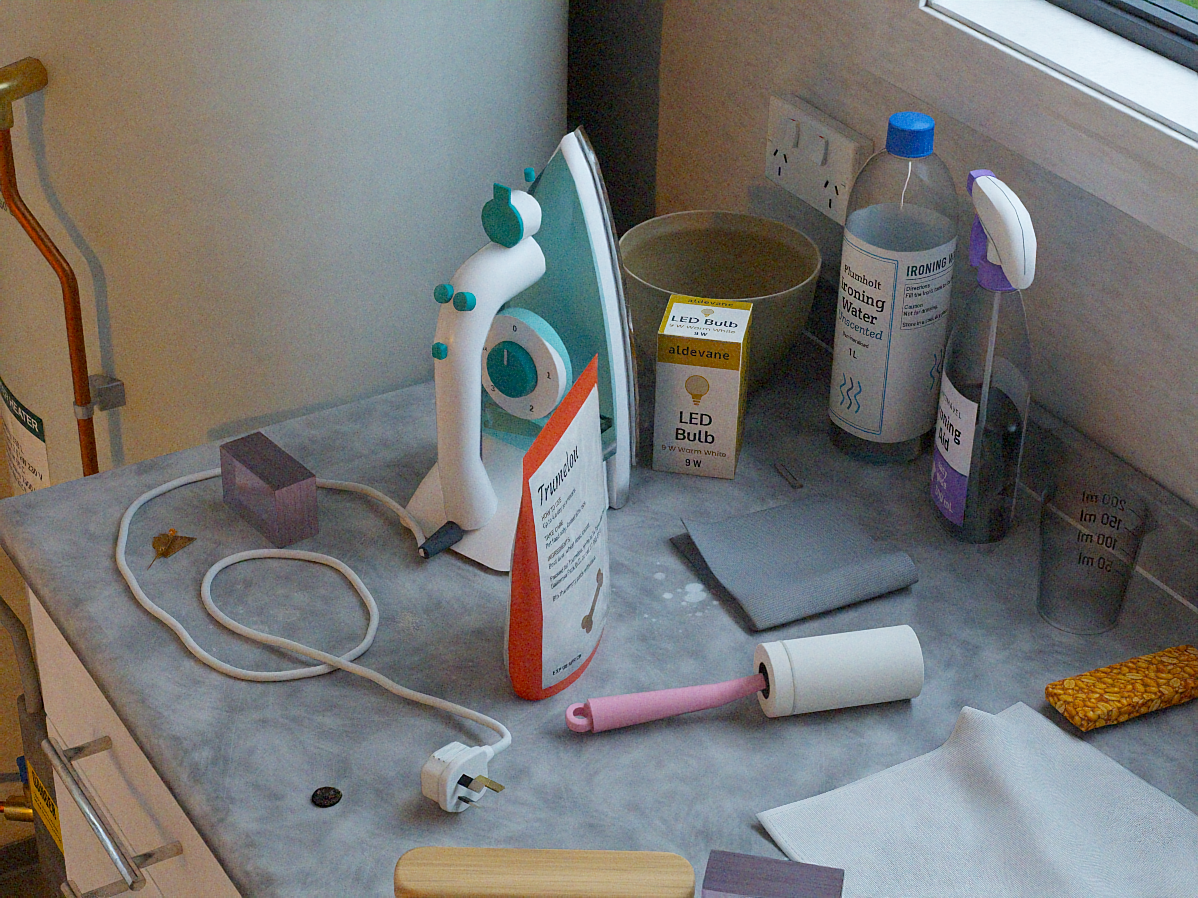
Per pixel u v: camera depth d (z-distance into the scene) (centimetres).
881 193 180.0
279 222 177.5
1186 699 147.6
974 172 157.9
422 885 126.6
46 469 198.1
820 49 182.0
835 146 179.7
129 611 154.7
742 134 194.9
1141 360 158.8
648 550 162.3
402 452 172.9
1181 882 132.5
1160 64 158.4
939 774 141.1
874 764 142.4
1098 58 159.1
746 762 142.4
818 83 183.4
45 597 157.5
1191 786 141.3
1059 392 167.4
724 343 164.7
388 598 156.6
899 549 163.1
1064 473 165.9
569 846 135.4
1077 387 165.5
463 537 161.1
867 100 178.3
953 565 161.5
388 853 134.5
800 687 143.8
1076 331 164.0
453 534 160.1
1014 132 161.4
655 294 173.7
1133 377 160.0
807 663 144.1
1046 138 158.6
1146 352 158.2
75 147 177.0
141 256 179.9
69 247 182.5
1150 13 161.3
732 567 159.3
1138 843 136.3
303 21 169.4
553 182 154.9
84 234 180.9
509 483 161.9
